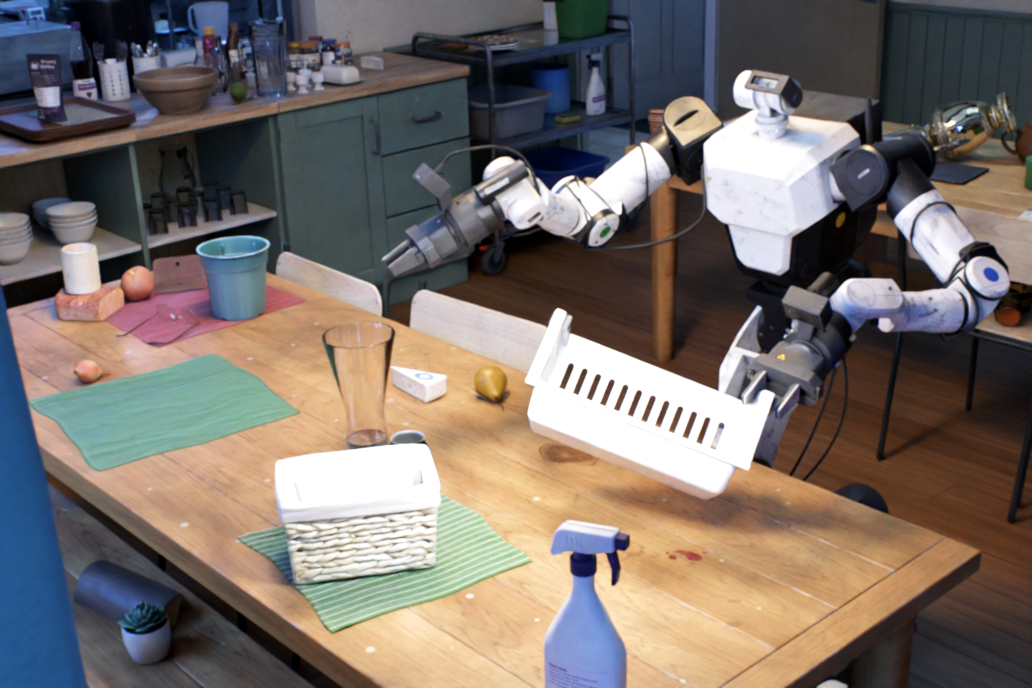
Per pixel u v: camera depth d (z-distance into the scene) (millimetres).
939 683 2970
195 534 2159
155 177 5110
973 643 3105
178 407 2629
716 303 5273
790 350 2102
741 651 1809
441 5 5833
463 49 5608
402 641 1860
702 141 2613
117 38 5218
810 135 2468
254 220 4828
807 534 2093
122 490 2311
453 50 5517
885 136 4490
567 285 5535
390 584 1997
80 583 2558
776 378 2083
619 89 8176
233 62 5016
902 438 4109
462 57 5467
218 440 2484
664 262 4590
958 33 6233
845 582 1959
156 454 2437
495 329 2960
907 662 2126
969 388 4221
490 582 1994
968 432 4131
